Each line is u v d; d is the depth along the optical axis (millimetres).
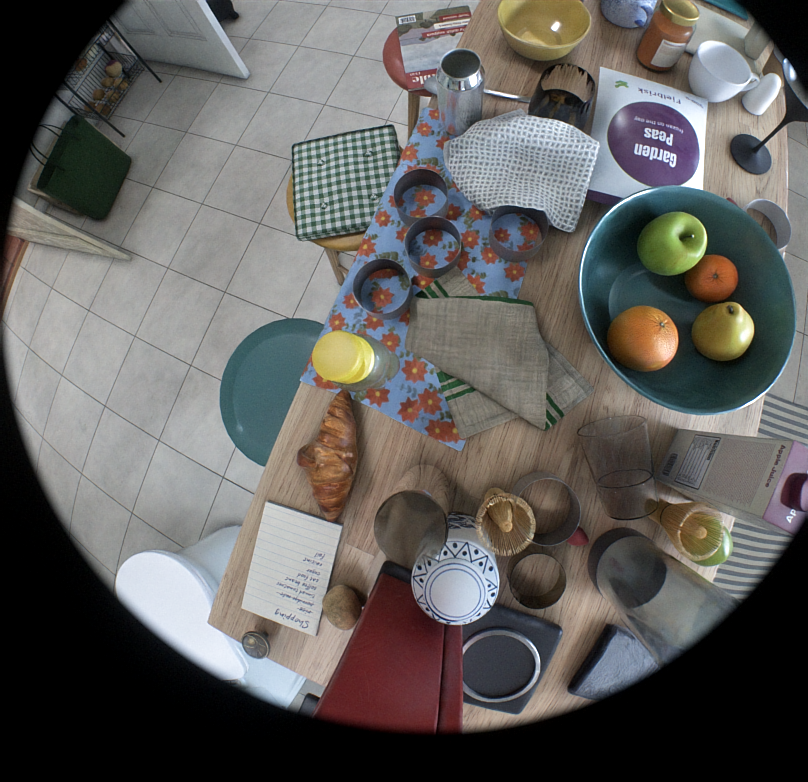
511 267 515
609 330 427
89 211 1570
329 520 440
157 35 1646
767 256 411
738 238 433
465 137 511
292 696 917
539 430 462
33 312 1578
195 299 1523
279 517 449
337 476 417
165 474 1355
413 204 548
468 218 537
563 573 402
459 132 553
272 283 1515
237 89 1789
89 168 1498
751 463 300
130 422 1414
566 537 398
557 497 442
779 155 532
